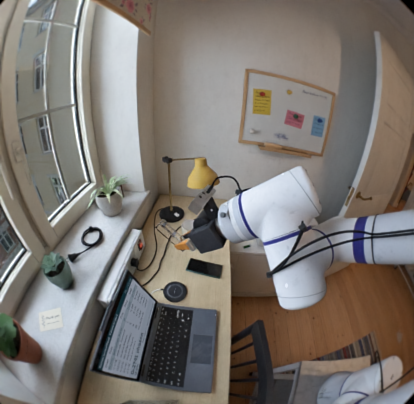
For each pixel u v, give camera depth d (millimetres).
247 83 779
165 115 935
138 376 314
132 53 555
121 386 288
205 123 948
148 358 385
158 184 1202
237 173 1107
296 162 1018
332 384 234
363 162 677
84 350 356
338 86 687
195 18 583
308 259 247
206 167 685
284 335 1006
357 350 686
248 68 742
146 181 982
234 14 549
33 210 429
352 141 863
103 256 577
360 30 361
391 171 769
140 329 417
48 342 255
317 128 859
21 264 356
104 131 779
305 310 1166
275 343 961
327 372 310
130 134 787
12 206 328
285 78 728
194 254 793
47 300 371
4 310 213
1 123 231
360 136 827
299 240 251
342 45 507
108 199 666
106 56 552
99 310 505
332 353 763
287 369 437
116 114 729
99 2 172
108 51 537
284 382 516
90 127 709
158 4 514
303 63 664
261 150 1006
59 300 388
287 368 442
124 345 331
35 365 164
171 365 375
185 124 960
